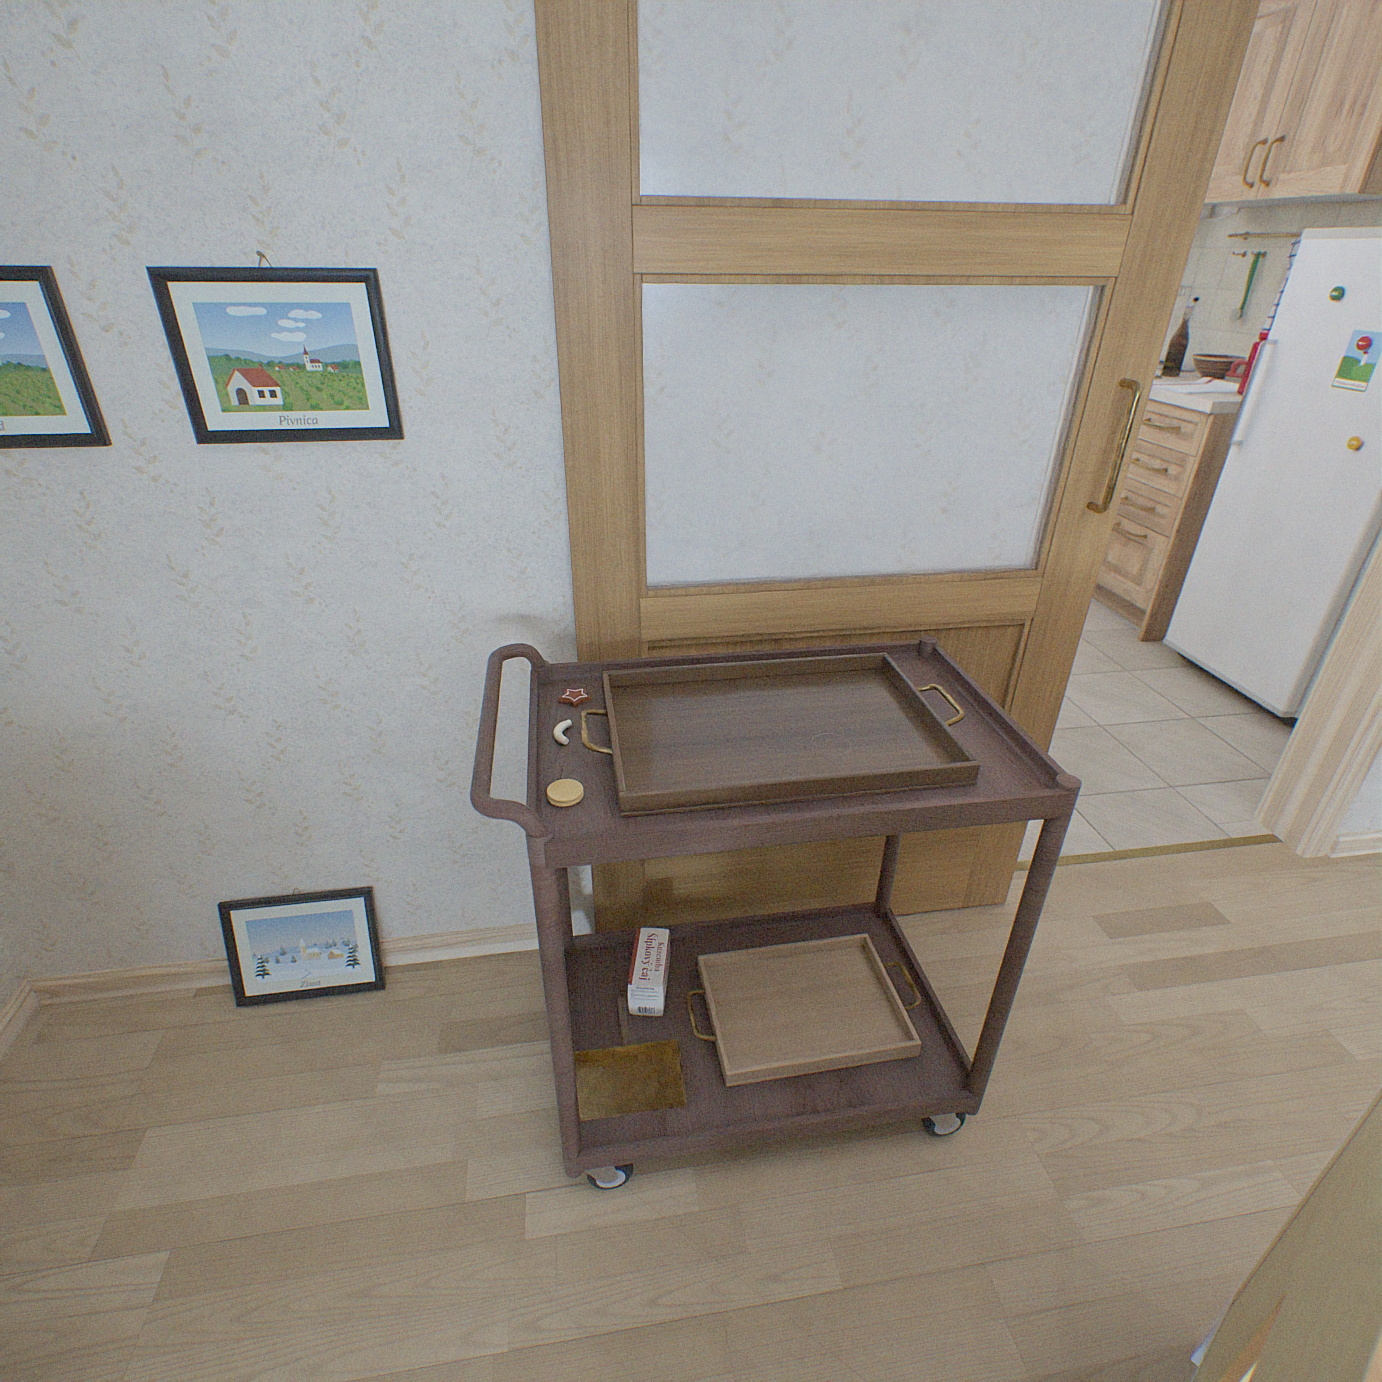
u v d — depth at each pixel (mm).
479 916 1646
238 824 1445
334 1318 1110
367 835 1502
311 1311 1117
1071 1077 1446
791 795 967
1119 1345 1091
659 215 1042
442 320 1101
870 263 1111
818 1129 1230
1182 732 2495
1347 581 2242
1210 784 2251
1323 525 2282
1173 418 2841
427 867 1562
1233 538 2592
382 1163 1298
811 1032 1371
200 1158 1303
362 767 1428
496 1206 1242
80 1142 1324
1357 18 2356
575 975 1483
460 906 1625
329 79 957
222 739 1358
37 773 1334
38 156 949
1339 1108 1398
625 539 1251
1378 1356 369
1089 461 1312
